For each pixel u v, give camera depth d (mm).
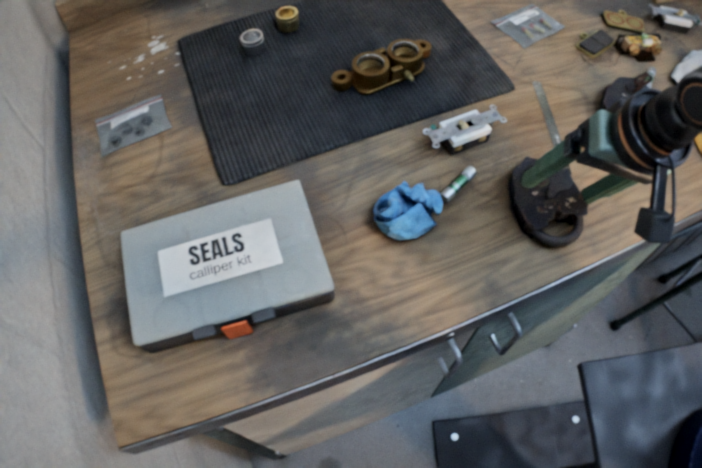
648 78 640
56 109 703
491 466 1213
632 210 550
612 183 479
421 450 1255
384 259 528
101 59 700
